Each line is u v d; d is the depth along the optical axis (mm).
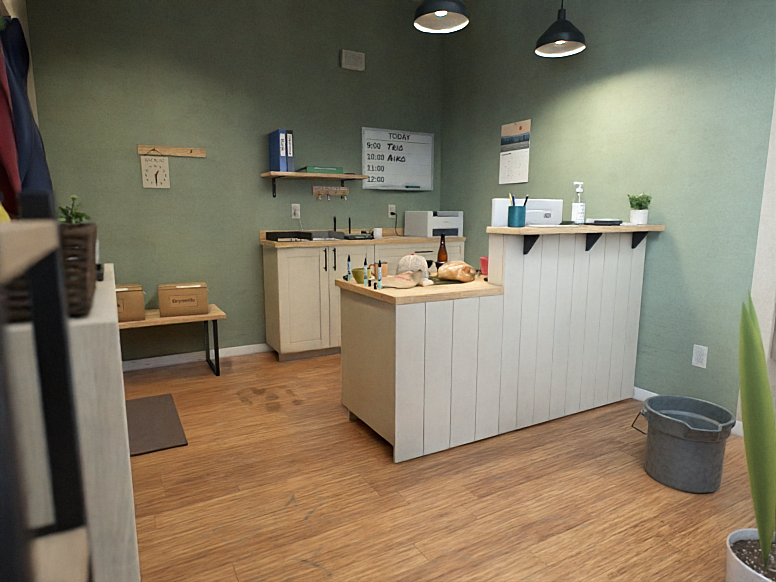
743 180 2368
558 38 2589
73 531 542
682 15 2556
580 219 2549
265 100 3678
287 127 3785
